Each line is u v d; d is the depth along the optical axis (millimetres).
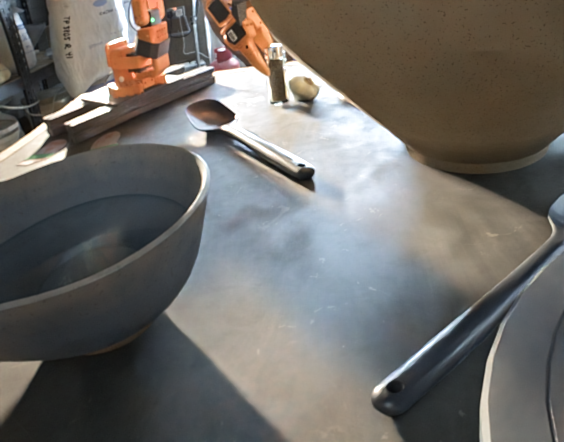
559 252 376
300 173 524
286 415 259
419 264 396
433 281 376
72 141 656
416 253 409
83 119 659
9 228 319
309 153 594
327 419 259
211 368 287
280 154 554
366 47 368
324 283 373
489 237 428
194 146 625
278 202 488
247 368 290
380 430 253
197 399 262
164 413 249
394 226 447
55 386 257
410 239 428
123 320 250
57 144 654
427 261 399
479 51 353
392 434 251
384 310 346
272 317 336
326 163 568
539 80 384
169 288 280
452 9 327
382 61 376
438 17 333
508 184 514
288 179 533
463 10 327
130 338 299
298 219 458
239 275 379
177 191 374
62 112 708
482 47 350
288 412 261
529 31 340
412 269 390
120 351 291
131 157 386
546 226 441
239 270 385
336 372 292
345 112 723
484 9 326
